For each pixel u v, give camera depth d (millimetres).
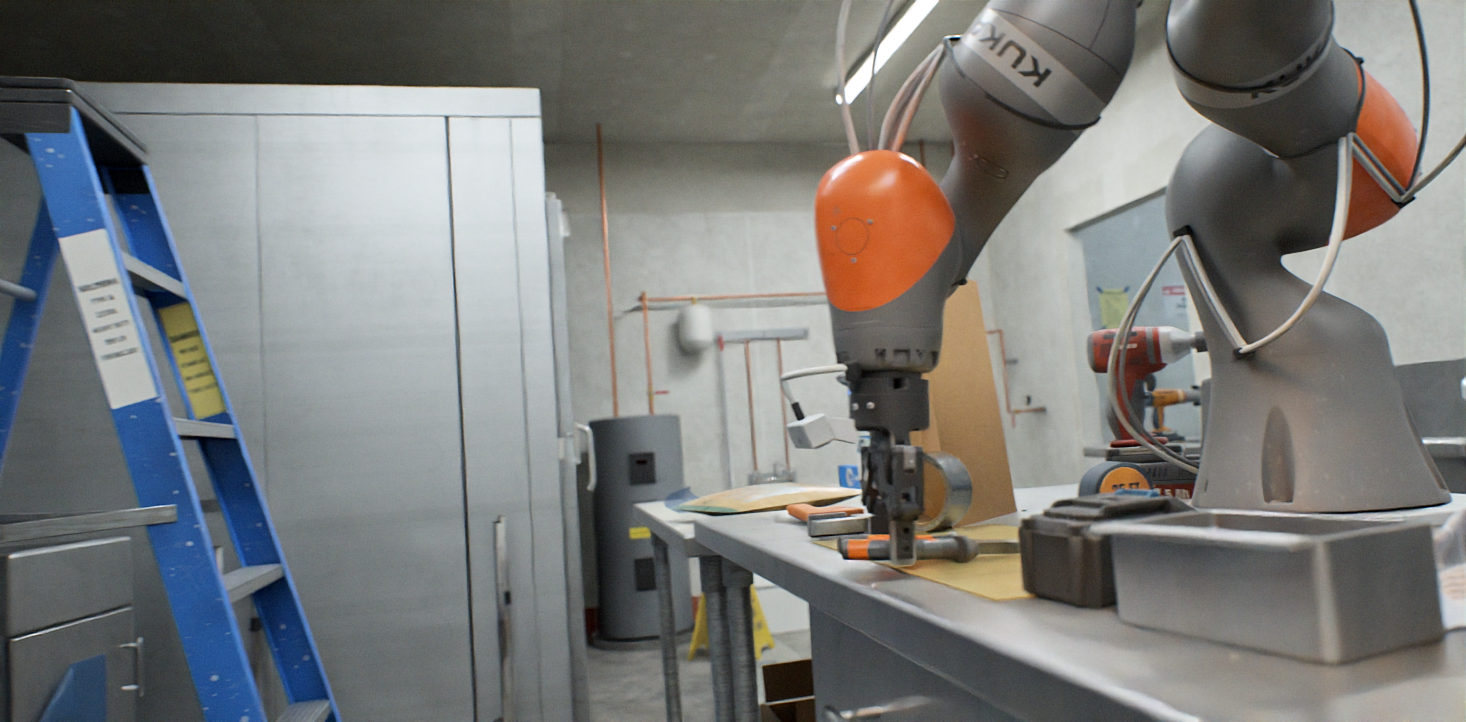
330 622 2903
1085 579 619
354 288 3008
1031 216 5629
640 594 4906
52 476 2771
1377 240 3342
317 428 2945
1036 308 5629
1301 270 3679
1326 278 818
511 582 3034
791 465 5756
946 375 1214
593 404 5520
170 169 2919
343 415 2966
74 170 1579
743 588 1538
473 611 3000
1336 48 874
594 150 5663
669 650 2438
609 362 5564
